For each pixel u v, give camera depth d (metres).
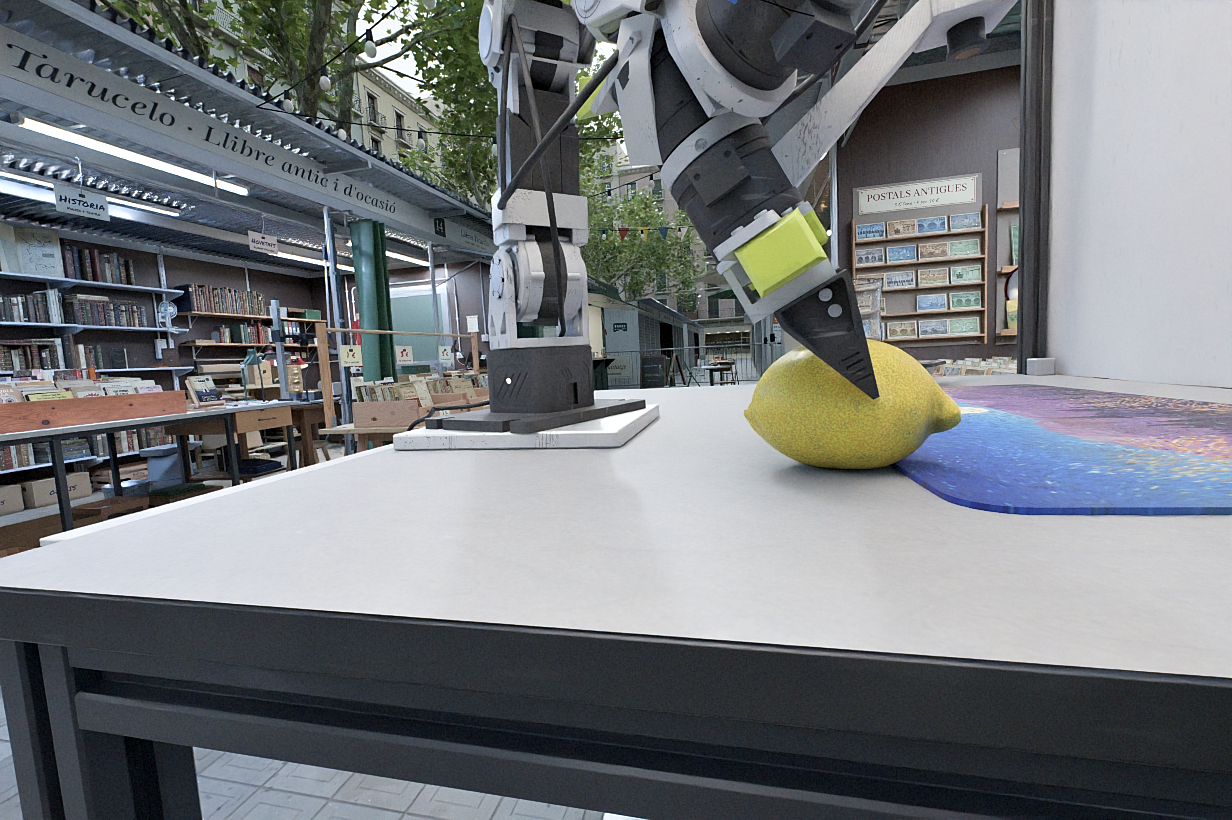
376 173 4.219
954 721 0.115
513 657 0.139
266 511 0.267
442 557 0.190
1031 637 0.119
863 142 2.850
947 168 2.768
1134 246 0.679
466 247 5.898
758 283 0.216
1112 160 0.713
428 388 2.885
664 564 0.172
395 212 4.700
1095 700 0.108
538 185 0.449
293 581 0.175
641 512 0.231
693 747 0.150
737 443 0.387
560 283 0.400
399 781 1.272
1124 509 0.194
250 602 0.161
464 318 7.005
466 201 5.109
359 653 0.151
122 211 4.386
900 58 0.246
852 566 0.163
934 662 0.115
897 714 0.118
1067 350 0.831
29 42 2.294
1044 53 0.832
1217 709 0.103
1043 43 0.832
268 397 6.533
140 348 5.387
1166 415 0.388
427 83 10.658
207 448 5.837
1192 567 0.150
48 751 0.210
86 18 2.171
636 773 0.146
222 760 1.374
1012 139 2.688
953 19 0.240
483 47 0.442
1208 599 0.132
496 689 0.142
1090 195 0.758
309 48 8.660
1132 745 0.107
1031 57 0.836
